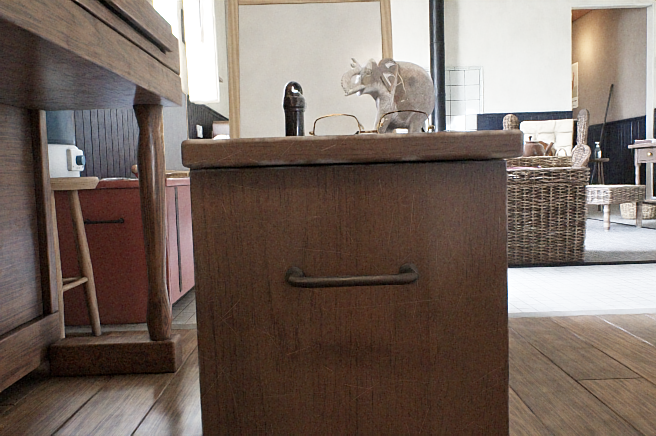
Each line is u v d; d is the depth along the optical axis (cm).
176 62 129.8
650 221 450.1
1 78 91.5
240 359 52.6
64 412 111.4
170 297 179.3
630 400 108.7
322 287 52.3
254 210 51.7
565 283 220.1
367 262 52.2
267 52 187.5
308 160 50.3
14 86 99.3
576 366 128.1
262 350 52.6
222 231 51.8
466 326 52.7
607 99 692.4
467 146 50.4
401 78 81.2
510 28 590.4
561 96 595.8
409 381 53.0
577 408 105.8
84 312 178.7
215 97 392.7
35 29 65.1
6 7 59.1
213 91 391.8
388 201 51.8
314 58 187.3
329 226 51.9
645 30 607.8
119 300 178.6
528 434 96.1
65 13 73.0
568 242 263.1
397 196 51.8
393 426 53.3
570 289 209.0
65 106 127.3
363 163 56.0
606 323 162.3
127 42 96.6
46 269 133.3
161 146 130.7
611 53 679.5
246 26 188.5
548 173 259.4
